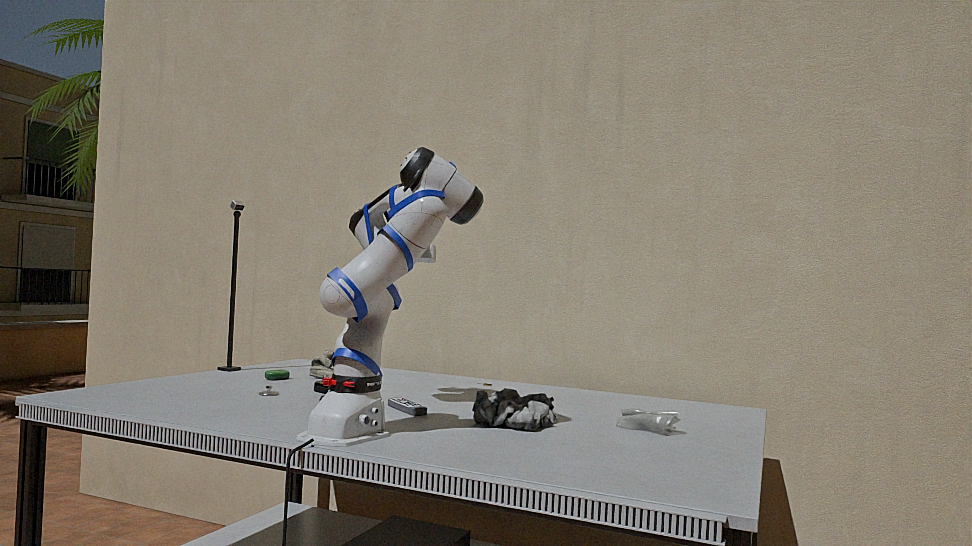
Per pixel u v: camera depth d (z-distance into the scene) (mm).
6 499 3536
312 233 3181
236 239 2611
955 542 2230
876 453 2318
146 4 3597
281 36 3271
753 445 1768
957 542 2228
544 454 1567
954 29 2262
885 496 2305
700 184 2548
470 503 1407
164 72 3540
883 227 2325
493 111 2860
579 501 1284
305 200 3199
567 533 2705
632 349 2627
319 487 3136
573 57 2738
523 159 2807
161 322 3510
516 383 2644
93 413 1771
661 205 2599
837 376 2366
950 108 2261
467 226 2892
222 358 3359
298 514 2851
